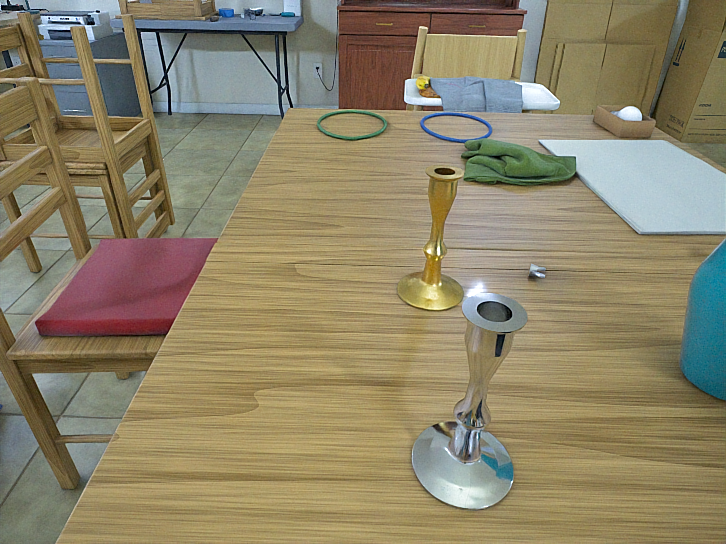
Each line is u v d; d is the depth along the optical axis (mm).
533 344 535
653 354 525
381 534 356
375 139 1128
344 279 637
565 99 3734
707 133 3549
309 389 474
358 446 420
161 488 384
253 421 440
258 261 671
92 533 353
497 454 407
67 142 1908
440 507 374
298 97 3967
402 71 3389
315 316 570
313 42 3742
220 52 3797
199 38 3747
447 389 477
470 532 358
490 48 1769
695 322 457
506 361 512
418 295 595
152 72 3890
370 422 442
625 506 377
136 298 1020
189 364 500
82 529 355
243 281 629
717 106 3445
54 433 1102
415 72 1849
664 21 3528
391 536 355
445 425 433
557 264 677
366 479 393
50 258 2090
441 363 508
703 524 366
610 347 533
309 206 819
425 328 555
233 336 538
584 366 507
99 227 2333
